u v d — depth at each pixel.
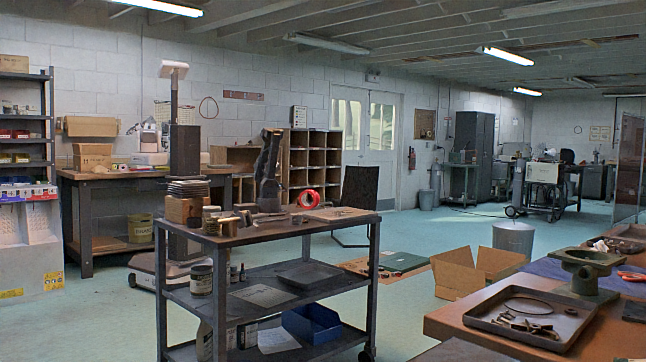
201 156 3.748
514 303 1.040
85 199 3.795
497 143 10.227
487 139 8.968
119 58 4.494
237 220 1.910
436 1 3.596
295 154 5.973
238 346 2.344
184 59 4.970
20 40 3.892
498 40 4.908
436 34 4.989
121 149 4.591
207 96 5.204
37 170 4.081
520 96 10.873
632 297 1.097
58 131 4.154
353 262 4.615
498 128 10.213
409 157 7.908
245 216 1.958
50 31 4.047
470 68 7.322
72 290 3.556
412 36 5.217
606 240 1.690
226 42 5.307
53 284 3.383
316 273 2.618
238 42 5.423
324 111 6.482
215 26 4.666
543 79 7.863
